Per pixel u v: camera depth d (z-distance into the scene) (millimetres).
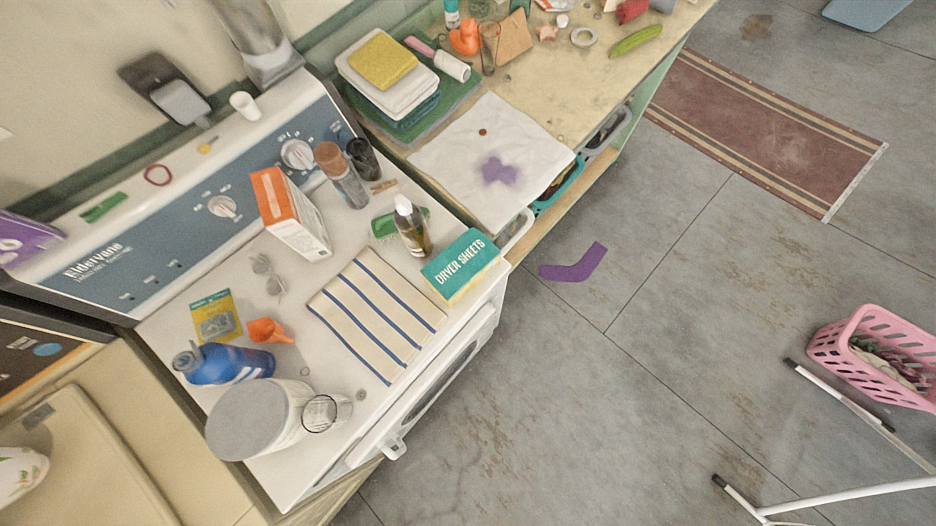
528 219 1524
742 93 2222
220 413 656
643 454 1566
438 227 928
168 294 854
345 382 799
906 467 1571
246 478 766
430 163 1009
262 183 741
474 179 989
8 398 777
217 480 741
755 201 1981
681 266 1856
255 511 723
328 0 920
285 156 867
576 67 1129
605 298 1800
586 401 1636
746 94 2218
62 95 706
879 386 1554
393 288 866
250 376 735
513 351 1711
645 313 1773
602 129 1868
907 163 2045
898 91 2201
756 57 2316
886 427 1592
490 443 1578
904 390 1456
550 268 1850
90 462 740
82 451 746
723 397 1645
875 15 2287
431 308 848
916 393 1456
